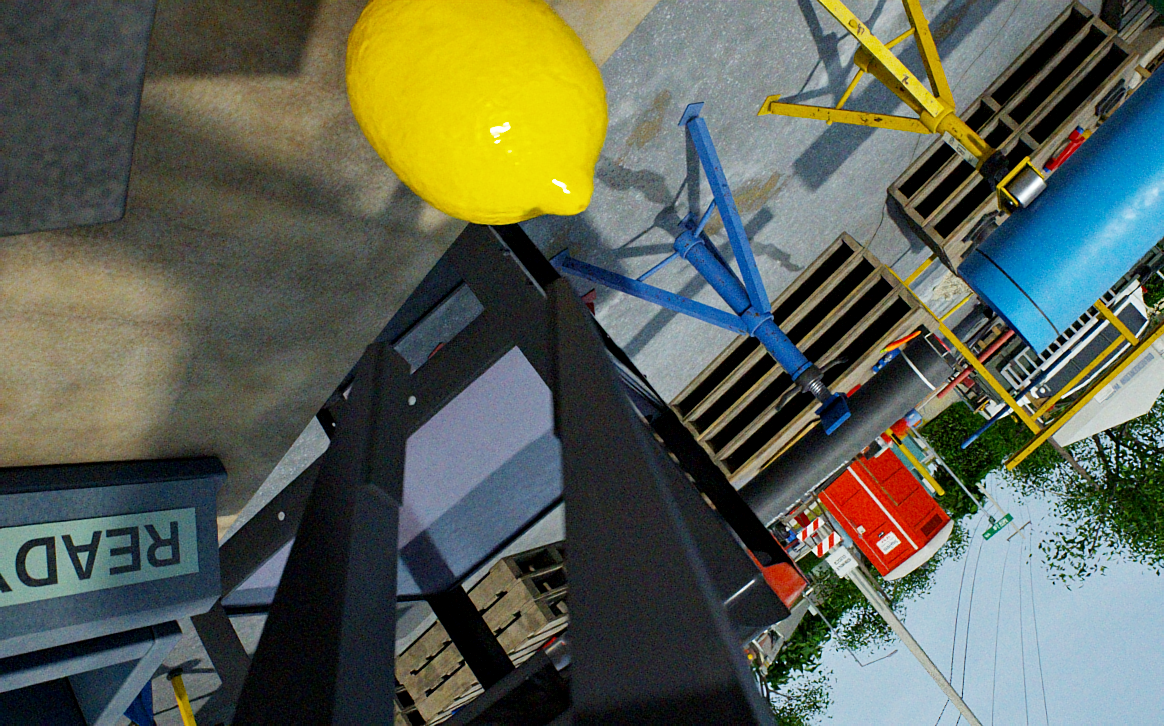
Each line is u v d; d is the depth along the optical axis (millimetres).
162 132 196
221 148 213
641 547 108
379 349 156
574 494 118
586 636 104
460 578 1502
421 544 1210
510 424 1051
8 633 237
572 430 125
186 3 173
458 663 4550
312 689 116
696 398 4280
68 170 82
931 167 3712
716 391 3910
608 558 109
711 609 100
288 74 208
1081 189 1608
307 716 113
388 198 275
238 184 227
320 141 235
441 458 999
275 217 248
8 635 236
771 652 20504
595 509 115
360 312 317
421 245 308
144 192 207
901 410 1885
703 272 2157
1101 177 1583
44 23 68
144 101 186
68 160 81
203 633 889
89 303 223
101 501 273
